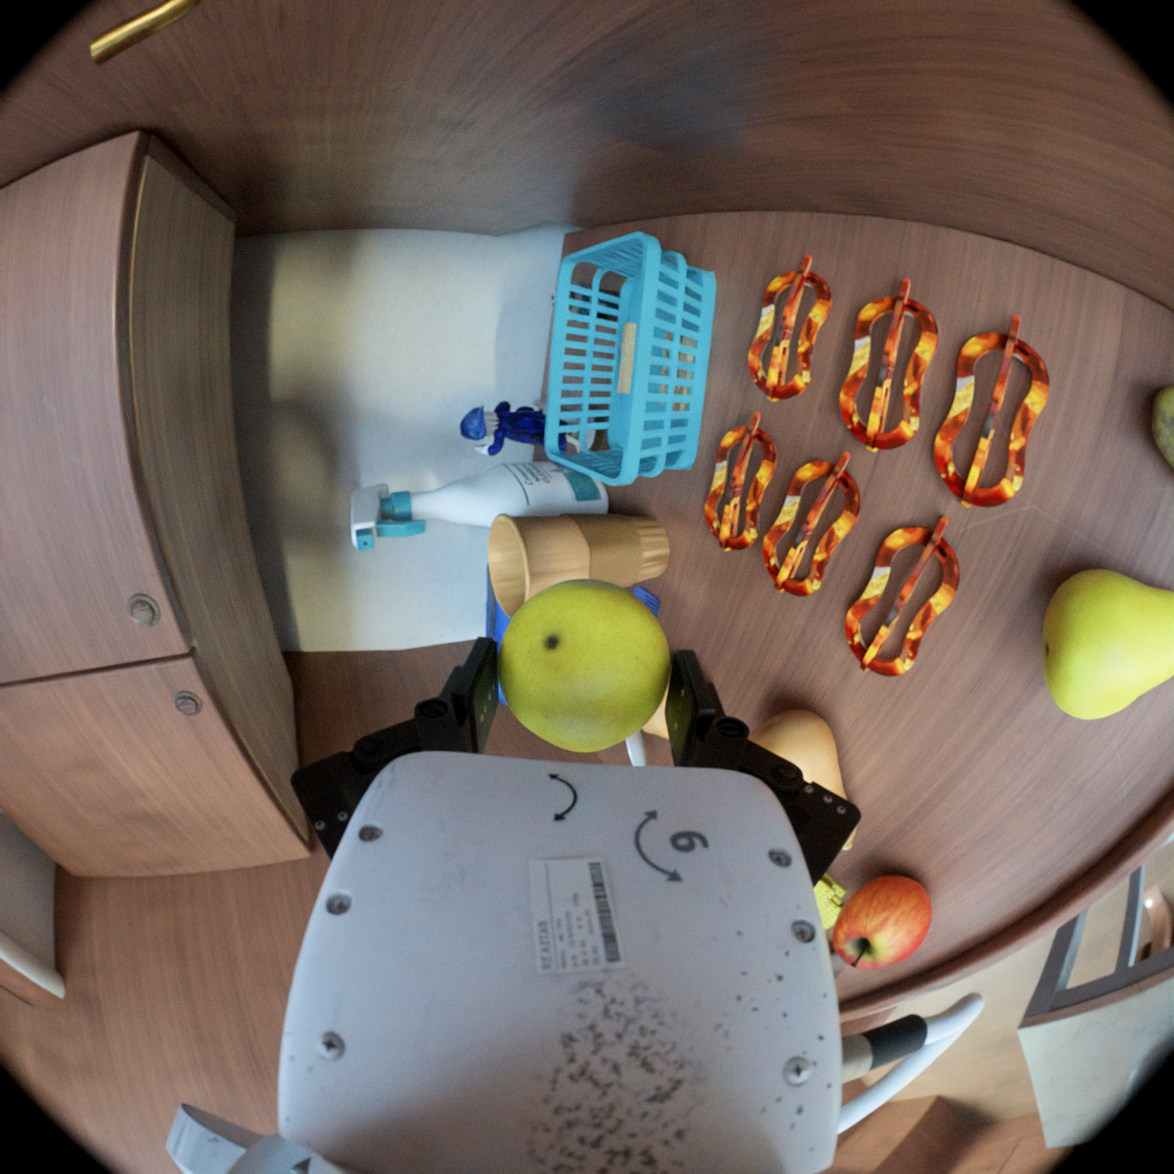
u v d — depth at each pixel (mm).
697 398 345
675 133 158
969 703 190
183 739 243
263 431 524
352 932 52
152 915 242
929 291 169
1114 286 69
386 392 566
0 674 121
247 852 336
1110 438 100
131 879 261
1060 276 96
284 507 576
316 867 385
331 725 562
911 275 175
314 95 101
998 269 127
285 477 561
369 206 339
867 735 256
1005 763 166
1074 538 129
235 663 318
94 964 140
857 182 147
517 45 86
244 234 358
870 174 132
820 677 289
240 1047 170
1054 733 139
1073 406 116
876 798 248
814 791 109
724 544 340
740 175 195
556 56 95
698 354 327
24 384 86
